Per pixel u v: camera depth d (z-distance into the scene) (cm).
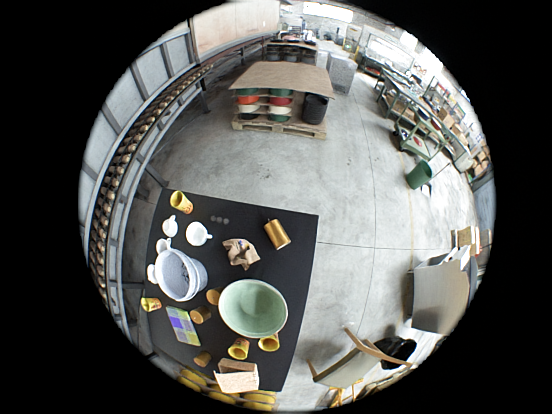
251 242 69.0
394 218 159.7
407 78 261.2
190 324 48.2
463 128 209.3
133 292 97.4
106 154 48.9
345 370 56.6
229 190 160.4
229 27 102.8
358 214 158.9
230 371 38.3
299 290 62.5
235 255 65.9
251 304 58.0
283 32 437.5
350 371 55.2
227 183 163.1
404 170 188.5
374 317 116.7
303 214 75.0
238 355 39.3
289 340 52.2
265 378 38.8
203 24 55.5
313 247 69.8
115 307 38.7
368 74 354.3
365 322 115.1
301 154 181.0
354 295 128.2
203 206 73.4
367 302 124.6
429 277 92.6
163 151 178.0
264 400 31.1
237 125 184.0
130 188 94.9
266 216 73.7
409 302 119.4
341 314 120.5
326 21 456.4
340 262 140.6
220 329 51.4
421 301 93.2
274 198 159.9
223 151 178.0
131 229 131.3
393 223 157.3
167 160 171.9
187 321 48.7
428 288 89.1
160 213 69.8
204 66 113.8
